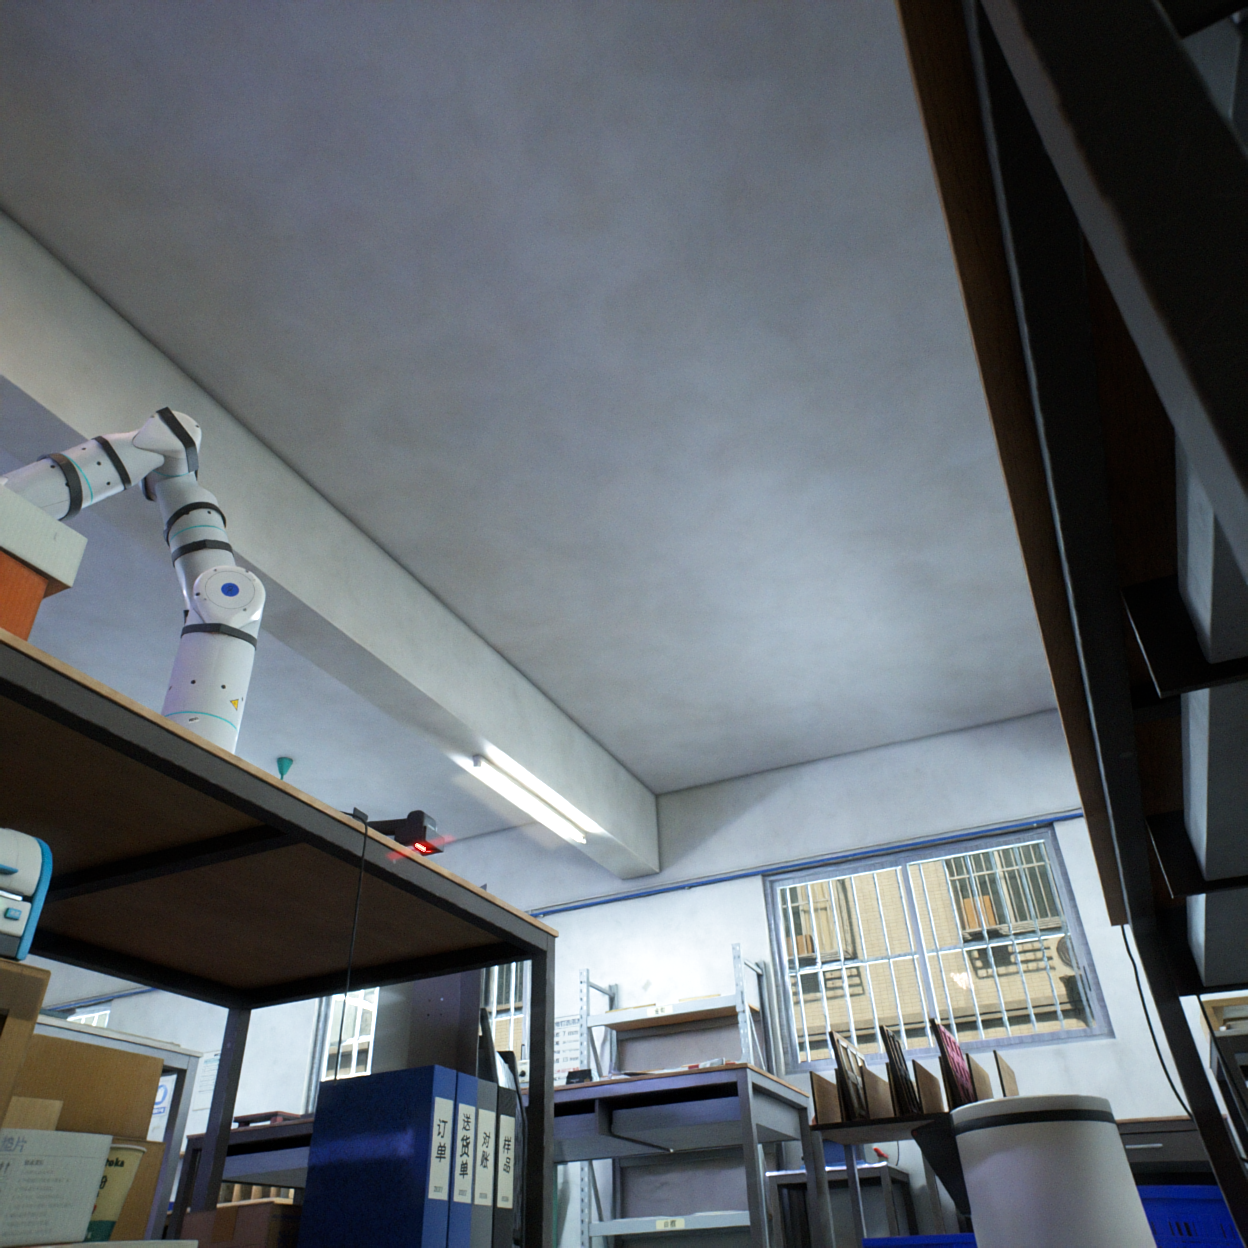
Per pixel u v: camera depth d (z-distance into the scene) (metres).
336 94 2.998
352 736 6.294
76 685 1.307
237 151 3.133
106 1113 1.505
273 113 3.039
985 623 5.471
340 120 3.062
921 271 3.577
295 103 3.016
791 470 4.400
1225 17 0.408
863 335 3.801
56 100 3.002
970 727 6.476
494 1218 1.892
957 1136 1.720
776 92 3.034
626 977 6.614
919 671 5.871
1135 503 0.885
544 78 2.977
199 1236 1.854
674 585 5.079
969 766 6.353
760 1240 3.215
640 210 3.339
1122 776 1.260
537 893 7.215
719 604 5.234
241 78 2.953
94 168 3.169
